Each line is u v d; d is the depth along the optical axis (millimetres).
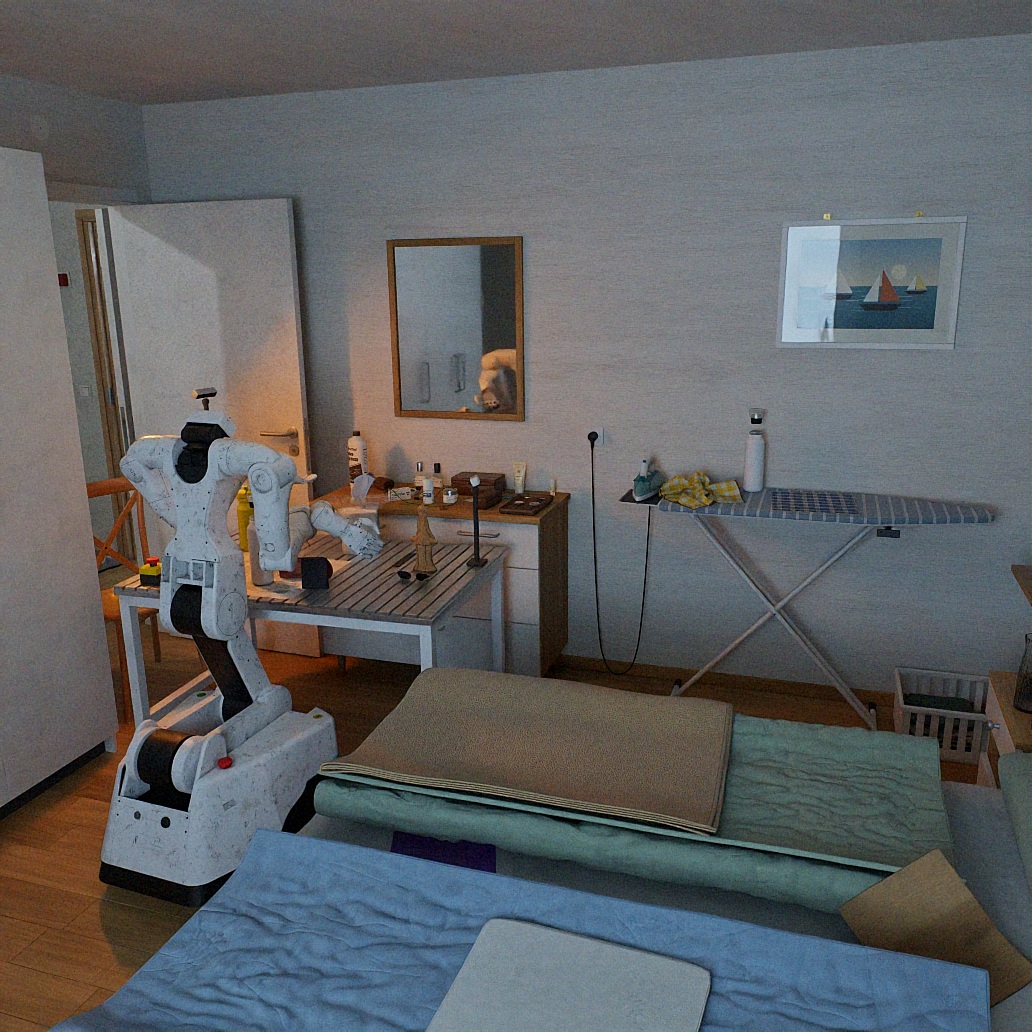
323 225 4039
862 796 2055
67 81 3635
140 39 3005
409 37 3027
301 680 4086
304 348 4214
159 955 1603
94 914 2606
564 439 3935
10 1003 2290
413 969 1554
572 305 3784
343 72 3541
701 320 3640
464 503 3825
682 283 3628
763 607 3843
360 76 3618
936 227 3302
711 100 3436
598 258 3706
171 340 4165
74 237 5363
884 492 3584
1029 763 2138
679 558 3905
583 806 1890
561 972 1527
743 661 3927
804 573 3756
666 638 4010
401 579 3172
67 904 2649
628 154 3574
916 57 3202
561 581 3975
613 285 3713
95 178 3944
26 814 3096
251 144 4051
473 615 3783
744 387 3651
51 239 3022
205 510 2618
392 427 4173
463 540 3714
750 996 1486
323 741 2884
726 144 3457
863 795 2056
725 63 3392
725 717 2296
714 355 3657
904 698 3589
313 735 2846
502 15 2781
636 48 3221
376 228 3966
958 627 3620
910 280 3368
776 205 3455
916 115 3244
